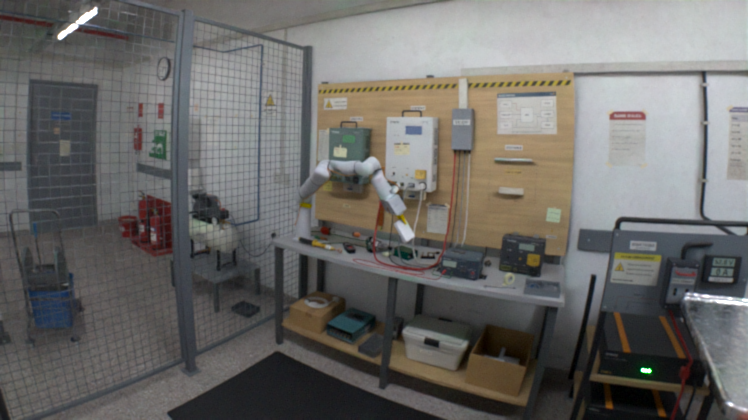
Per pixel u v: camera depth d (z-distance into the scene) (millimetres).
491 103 1932
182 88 1873
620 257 1089
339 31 2672
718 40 1199
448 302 2086
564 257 1686
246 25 3304
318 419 1510
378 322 2273
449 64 2163
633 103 1502
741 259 772
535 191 1759
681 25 1325
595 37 1628
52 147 4143
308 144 2777
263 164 3106
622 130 1535
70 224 4300
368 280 2449
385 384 1755
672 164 1358
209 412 1505
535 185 1761
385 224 2313
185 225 1877
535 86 1780
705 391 775
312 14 2832
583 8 1663
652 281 995
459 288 1537
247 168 3228
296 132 2892
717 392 426
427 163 2006
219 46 3540
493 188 1906
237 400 1628
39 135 3997
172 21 4135
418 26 2293
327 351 2177
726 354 523
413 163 2059
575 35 1698
